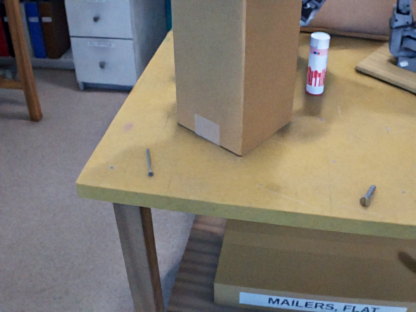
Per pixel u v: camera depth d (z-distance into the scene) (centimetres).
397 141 75.1
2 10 240.9
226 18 60.9
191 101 73.5
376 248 121.6
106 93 239.1
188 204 66.2
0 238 164.7
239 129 69.3
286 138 75.7
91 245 163.3
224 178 68.6
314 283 113.7
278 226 128.4
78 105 231.0
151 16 239.5
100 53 225.1
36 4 236.1
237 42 61.6
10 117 224.1
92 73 232.7
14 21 190.0
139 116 80.6
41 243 163.5
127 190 66.8
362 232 63.5
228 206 65.0
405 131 77.2
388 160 71.5
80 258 158.8
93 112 226.1
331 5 103.0
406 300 108.6
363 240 123.9
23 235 166.1
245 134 70.4
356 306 111.7
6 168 194.8
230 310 118.5
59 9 245.6
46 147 205.7
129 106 82.9
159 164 71.0
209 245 135.2
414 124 78.8
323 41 79.0
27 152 203.0
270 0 61.3
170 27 271.2
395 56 94.8
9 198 180.8
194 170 70.0
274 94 71.8
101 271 154.7
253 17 60.2
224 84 67.0
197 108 73.4
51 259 158.1
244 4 57.9
